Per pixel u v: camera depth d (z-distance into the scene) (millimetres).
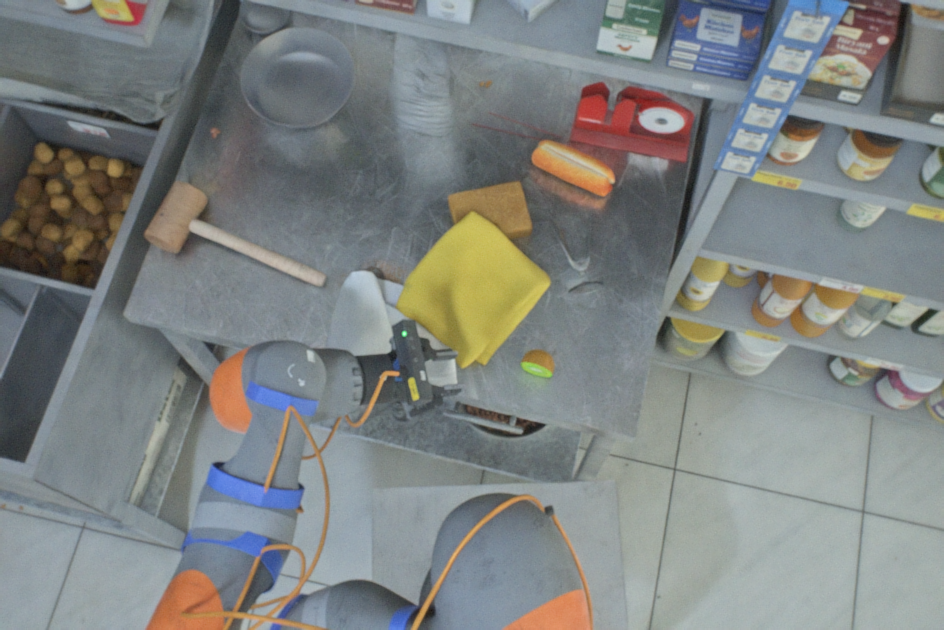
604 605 1546
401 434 2332
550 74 1897
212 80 1958
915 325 2099
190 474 2506
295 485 1389
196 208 1760
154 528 2217
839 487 2483
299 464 1391
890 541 2439
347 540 2449
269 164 1838
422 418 2344
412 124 1864
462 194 1775
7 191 1899
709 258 1869
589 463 2005
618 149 1839
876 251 1836
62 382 1661
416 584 1559
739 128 1415
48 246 1882
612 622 1538
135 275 1818
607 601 1548
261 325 1734
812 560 2425
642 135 1830
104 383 1797
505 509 1183
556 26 1412
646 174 1825
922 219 1857
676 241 2195
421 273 1731
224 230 1795
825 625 2375
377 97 1884
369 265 1770
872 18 1243
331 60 1891
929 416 2388
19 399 1740
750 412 2548
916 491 2478
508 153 1842
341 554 2438
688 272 2020
